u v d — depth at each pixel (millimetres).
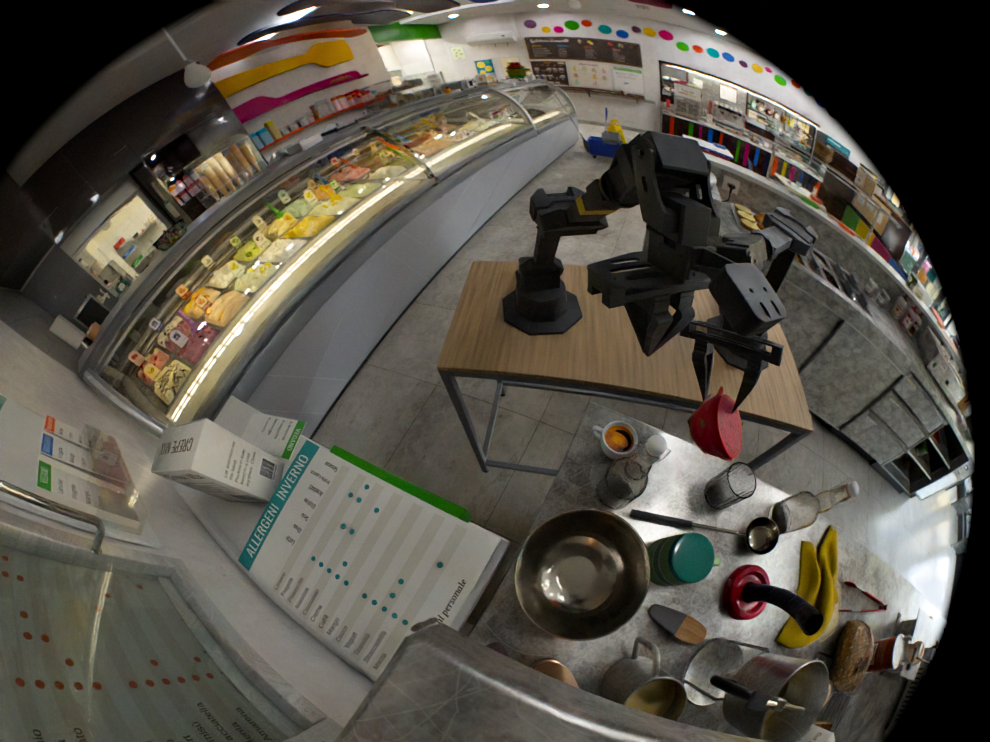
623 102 2692
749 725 165
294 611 500
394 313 1927
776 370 541
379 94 1267
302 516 564
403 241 1658
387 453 1722
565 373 692
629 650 425
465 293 863
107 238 3582
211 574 482
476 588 506
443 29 1993
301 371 1532
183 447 472
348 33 1239
